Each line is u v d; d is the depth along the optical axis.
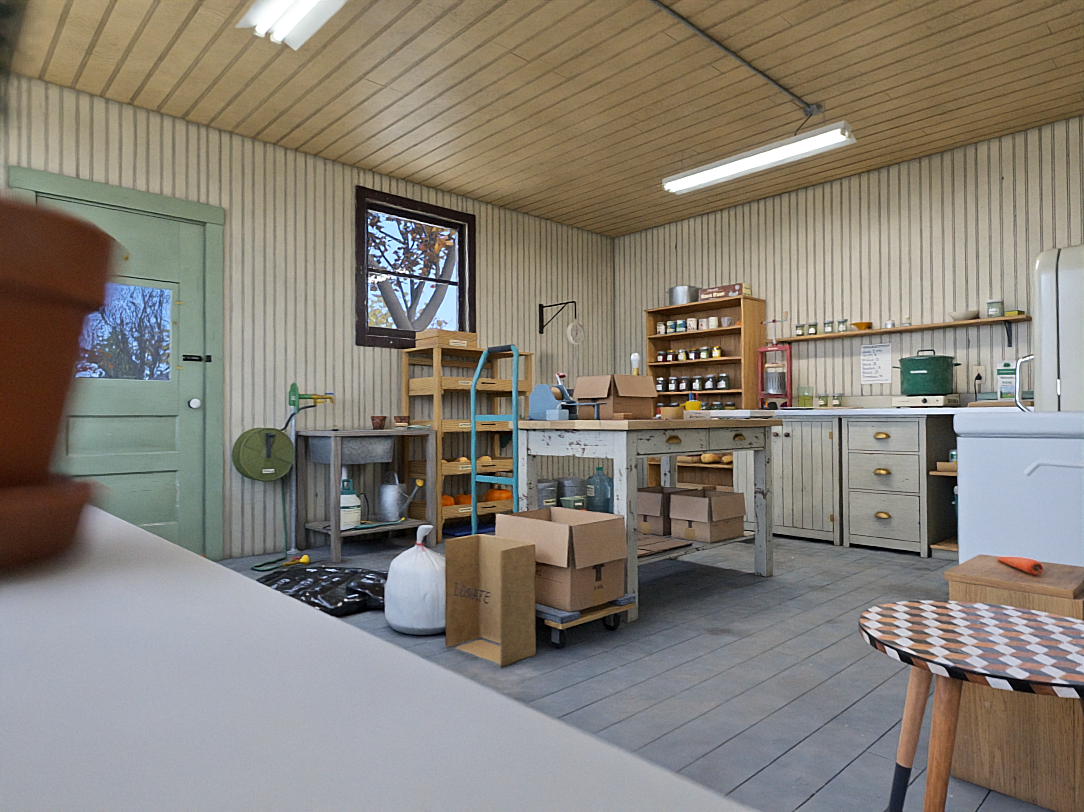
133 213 3.797
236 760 0.095
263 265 4.288
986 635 1.200
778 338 5.193
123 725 0.107
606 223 6.141
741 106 3.849
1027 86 3.631
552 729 0.104
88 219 3.650
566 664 2.321
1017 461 1.782
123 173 3.763
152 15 2.952
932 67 3.429
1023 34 3.137
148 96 3.690
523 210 5.740
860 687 2.110
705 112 3.921
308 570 3.469
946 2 2.892
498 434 5.596
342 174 4.668
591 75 3.490
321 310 4.550
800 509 4.612
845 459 4.392
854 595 3.198
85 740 0.102
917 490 4.077
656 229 6.263
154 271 3.866
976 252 4.383
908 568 3.762
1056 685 0.984
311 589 3.004
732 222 5.683
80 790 0.088
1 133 3.399
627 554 2.633
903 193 4.703
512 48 3.234
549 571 2.518
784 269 5.342
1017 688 1.002
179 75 3.468
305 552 4.309
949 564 3.858
